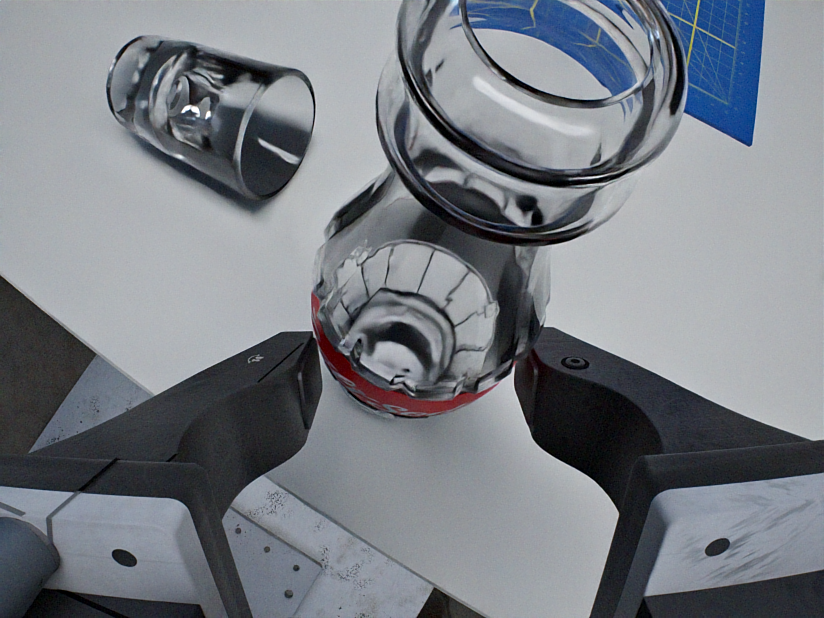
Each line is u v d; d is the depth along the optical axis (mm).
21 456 54
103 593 50
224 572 58
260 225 207
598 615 63
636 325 216
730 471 51
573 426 97
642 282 222
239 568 451
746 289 228
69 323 187
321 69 230
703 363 215
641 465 53
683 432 73
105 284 193
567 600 183
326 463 186
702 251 230
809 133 262
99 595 50
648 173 238
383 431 192
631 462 84
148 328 191
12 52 215
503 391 202
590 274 219
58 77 214
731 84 258
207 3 233
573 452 99
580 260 221
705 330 220
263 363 102
